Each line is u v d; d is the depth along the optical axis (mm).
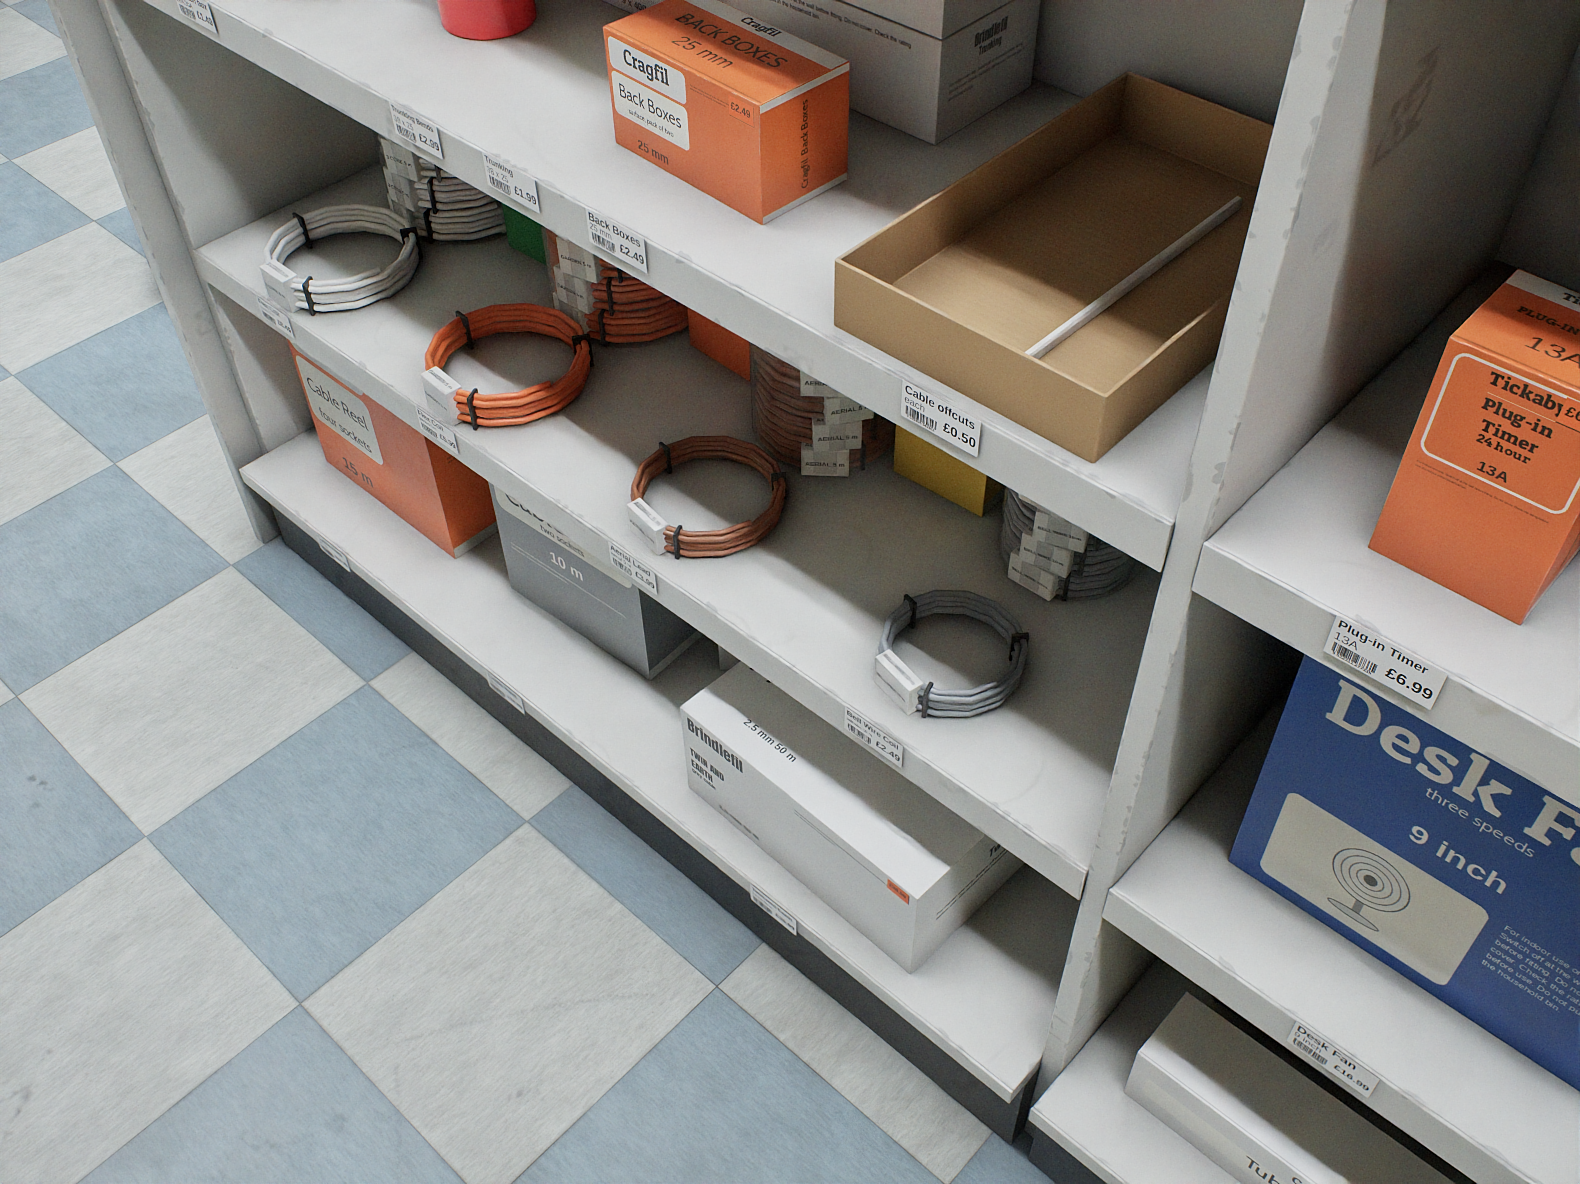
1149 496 814
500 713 1708
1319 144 624
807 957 1463
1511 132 845
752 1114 1394
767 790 1337
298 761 1692
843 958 1343
